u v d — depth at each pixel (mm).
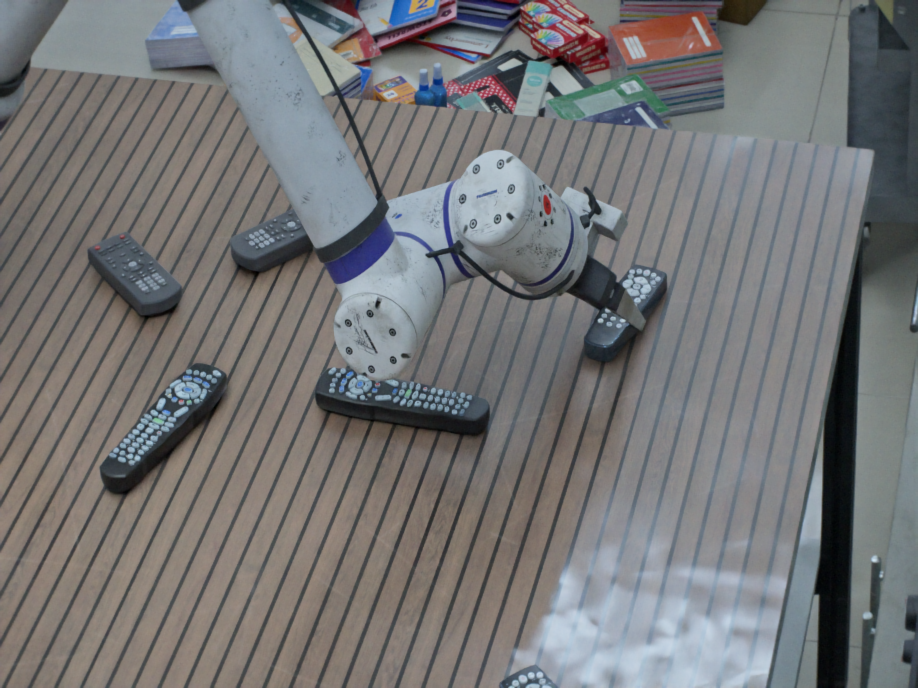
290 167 3170
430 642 3101
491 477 3324
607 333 3499
